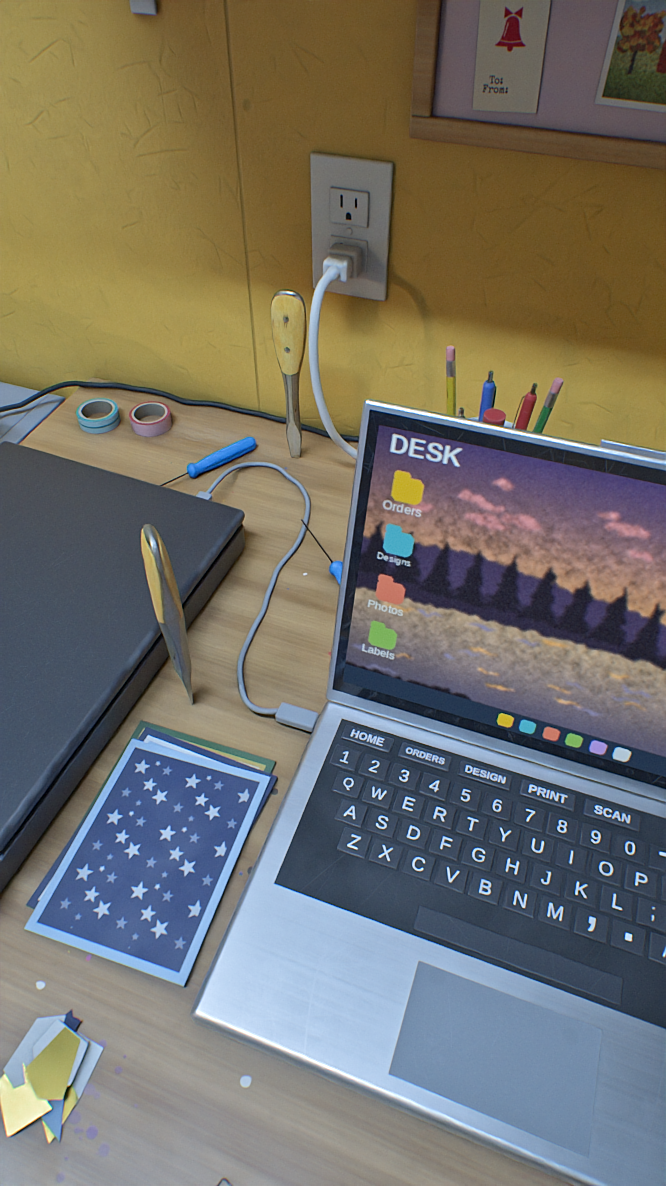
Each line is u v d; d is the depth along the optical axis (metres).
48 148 0.700
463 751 0.532
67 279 0.798
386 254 0.650
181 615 0.498
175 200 0.690
